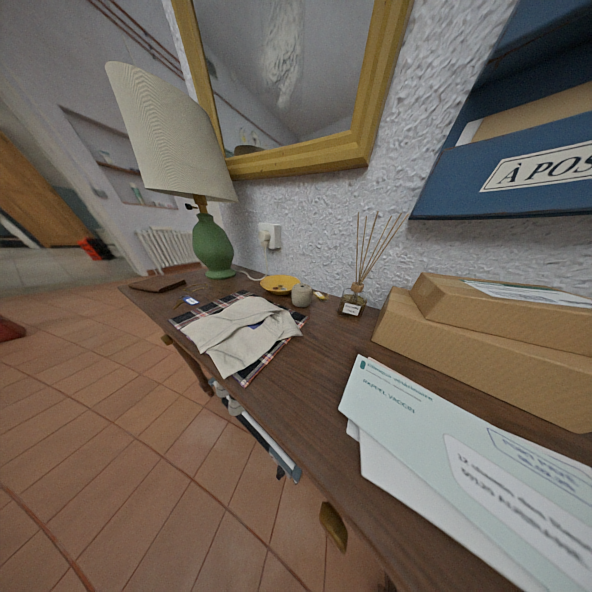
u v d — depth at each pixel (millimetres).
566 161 194
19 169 3058
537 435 196
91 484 656
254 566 522
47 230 3350
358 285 346
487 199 226
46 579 534
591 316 176
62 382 986
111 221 2057
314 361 257
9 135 3176
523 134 198
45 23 1619
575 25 183
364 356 273
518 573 121
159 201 2471
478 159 217
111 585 515
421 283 284
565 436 199
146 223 2310
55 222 3382
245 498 614
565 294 218
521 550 126
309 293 387
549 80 212
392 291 334
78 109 1760
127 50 1914
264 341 273
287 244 531
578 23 182
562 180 199
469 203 234
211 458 698
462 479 148
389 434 168
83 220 3854
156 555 539
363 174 334
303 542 553
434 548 126
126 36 1900
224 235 512
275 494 623
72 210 3724
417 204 262
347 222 391
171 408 858
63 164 1752
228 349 259
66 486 658
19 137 3227
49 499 639
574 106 206
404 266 365
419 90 260
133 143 343
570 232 247
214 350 250
